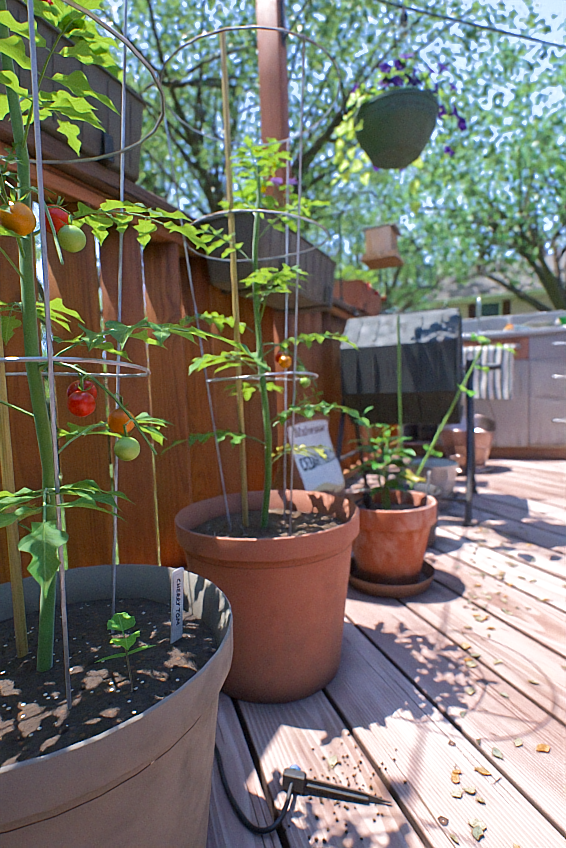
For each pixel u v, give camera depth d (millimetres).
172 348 1180
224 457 1461
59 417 929
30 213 382
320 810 591
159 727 346
